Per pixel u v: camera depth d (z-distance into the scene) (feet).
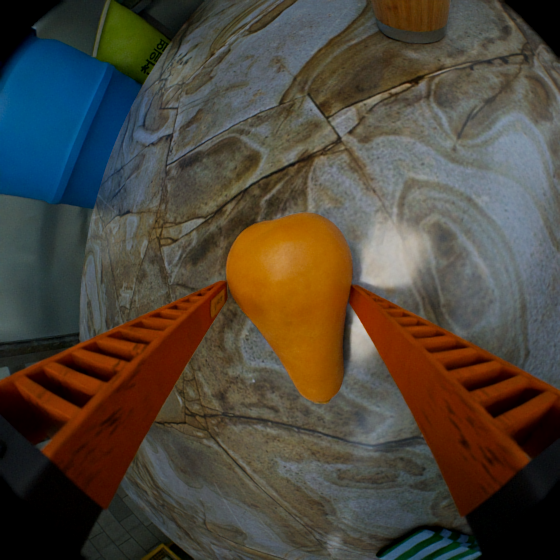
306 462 0.492
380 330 0.253
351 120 0.455
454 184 0.362
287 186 0.527
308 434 0.493
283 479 0.521
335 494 0.448
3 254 2.147
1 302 6.683
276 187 0.540
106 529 2.465
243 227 0.580
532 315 0.279
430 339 0.184
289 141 0.525
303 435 0.499
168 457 0.789
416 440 0.376
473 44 0.275
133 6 1.318
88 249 1.137
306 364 0.361
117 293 0.907
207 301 0.297
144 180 0.819
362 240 0.452
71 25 5.679
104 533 2.293
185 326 0.224
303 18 0.502
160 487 0.890
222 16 0.703
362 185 0.450
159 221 0.748
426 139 0.382
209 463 0.659
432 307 0.387
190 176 0.680
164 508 0.931
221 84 0.646
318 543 0.451
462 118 0.337
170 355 0.187
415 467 0.366
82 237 3.402
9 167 0.818
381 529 0.368
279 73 0.541
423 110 0.377
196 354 0.657
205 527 0.733
